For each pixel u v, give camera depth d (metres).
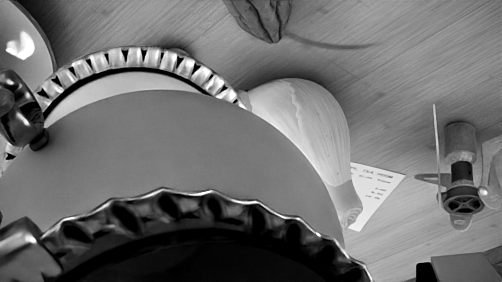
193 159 0.112
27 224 0.076
